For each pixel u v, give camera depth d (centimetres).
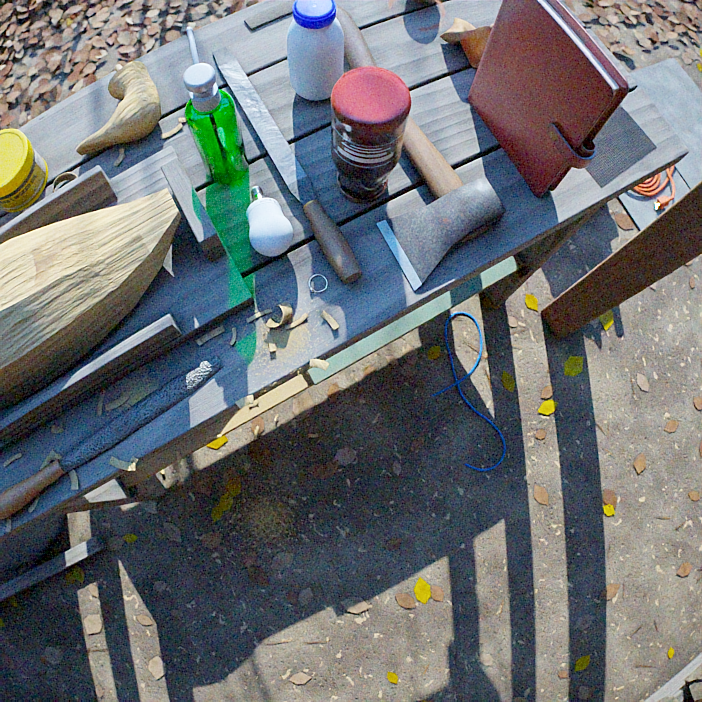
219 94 49.9
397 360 141.8
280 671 127.1
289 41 55.4
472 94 64.2
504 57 53.7
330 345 60.1
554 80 48.5
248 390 59.1
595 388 141.4
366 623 129.9
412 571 132.5
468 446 138.3
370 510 135.1
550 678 127.1
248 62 66.6
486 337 143.3
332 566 132.4
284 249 58.6
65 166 63.6
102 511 133.3
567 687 126.5
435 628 129.8
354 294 61.2
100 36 186.4
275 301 60.9
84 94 65.6
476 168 64.3
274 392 111.0
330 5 51.2
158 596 129.8
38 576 125.4
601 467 137.7
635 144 65.8
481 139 65.1
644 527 134.8
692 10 172.5
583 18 168.4
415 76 66.6
